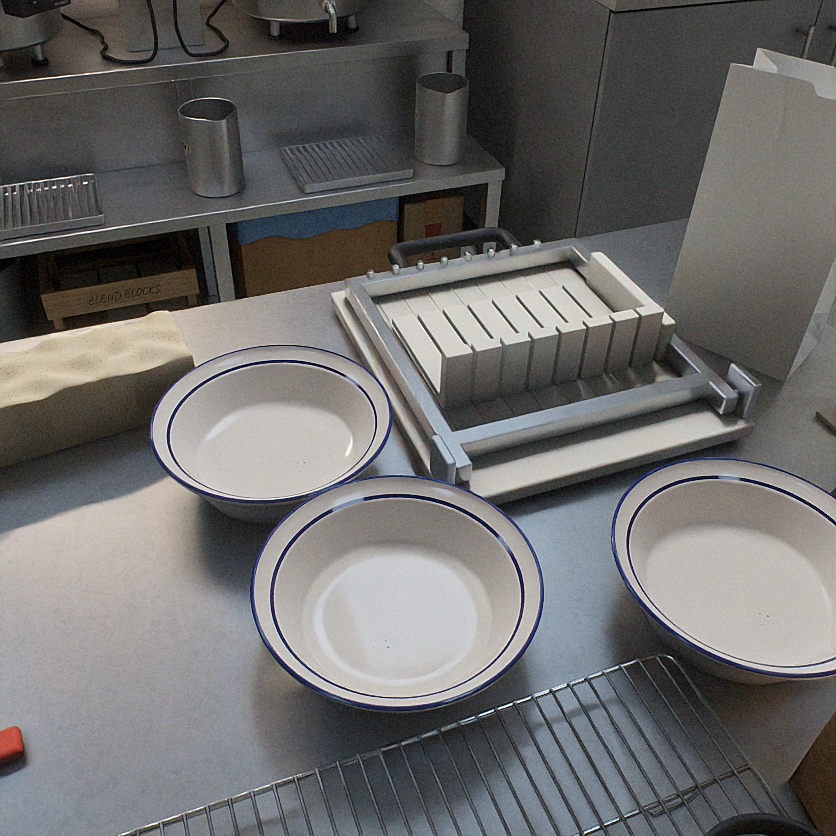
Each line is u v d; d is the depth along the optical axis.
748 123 0.686
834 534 0.577
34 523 0.621
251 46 1.922
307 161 1.962
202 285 2.253
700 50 1.861
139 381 0.676
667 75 1.871
